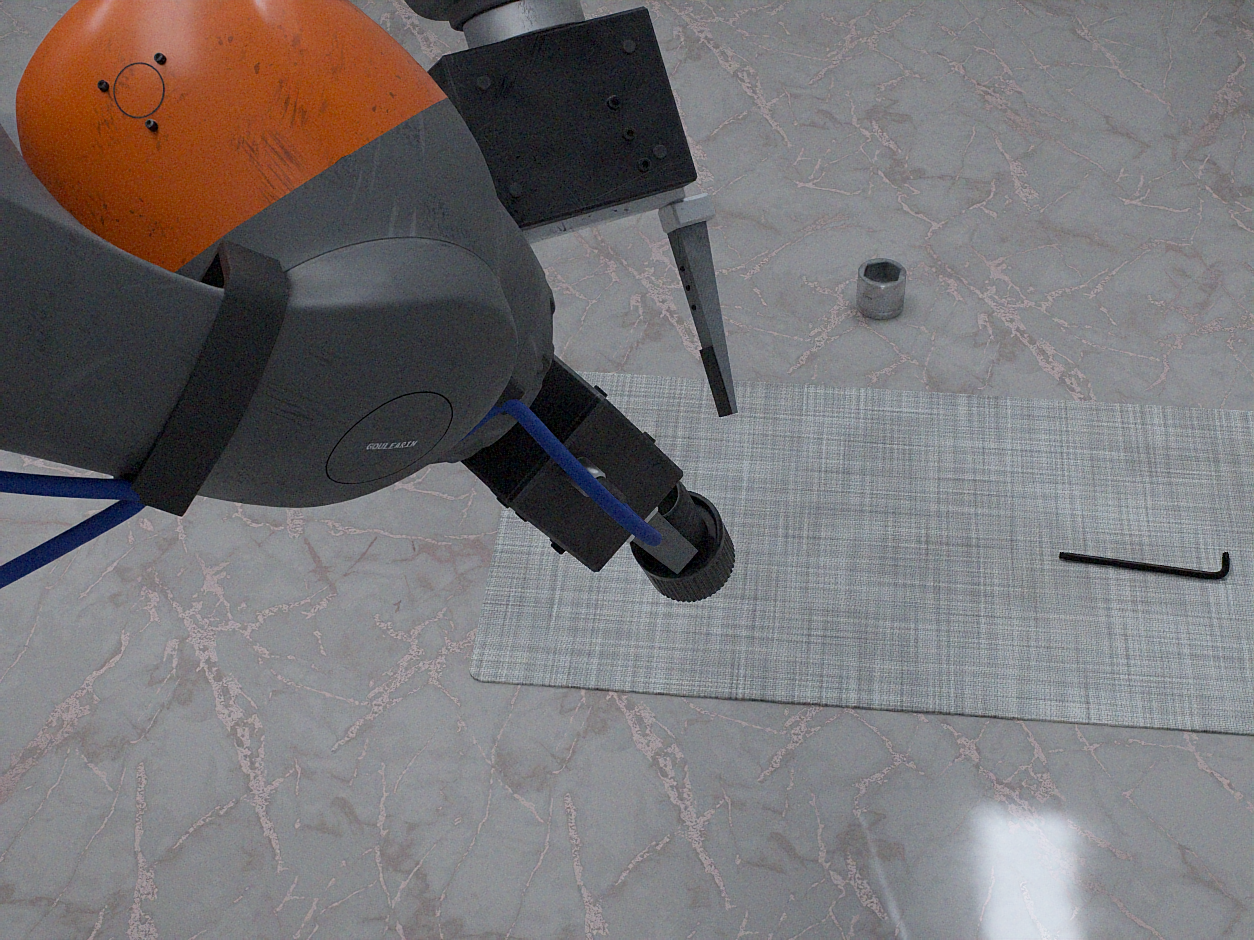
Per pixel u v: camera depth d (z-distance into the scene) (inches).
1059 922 46.60
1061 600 53.33
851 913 46.79
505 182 39.34
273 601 53.51
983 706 50.88
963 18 72.76
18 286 24.18
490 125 39.32
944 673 51.62
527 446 33.46
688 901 47.03
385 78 27.48
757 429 57.88
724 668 51.76
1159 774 49.50
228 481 26.93
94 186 26.90
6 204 23.95
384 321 26.25
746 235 64.16
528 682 51.46
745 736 50.35
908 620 52.86
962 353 60.24
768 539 54.89
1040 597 53.40
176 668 51.93
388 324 26.30
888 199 65.42
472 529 55.30
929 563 54.26
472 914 46.80
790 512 55.59
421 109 27.74
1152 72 70.36
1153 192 65.63
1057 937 46.32
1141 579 53.83
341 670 51.87
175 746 50.20
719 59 71.00
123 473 26.61
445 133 27.96
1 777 49.56
